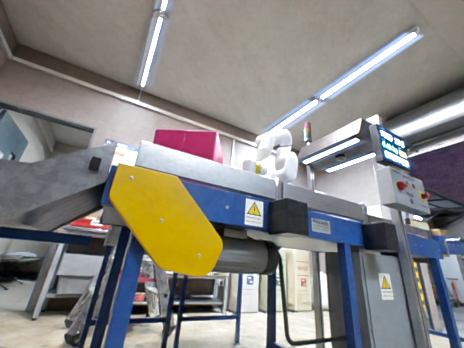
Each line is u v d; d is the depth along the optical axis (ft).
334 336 3.417
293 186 3.120
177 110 11.977
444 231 6.128
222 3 7.203
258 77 9.938
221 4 7.234
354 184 12.974
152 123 11.040
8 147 9.637
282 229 2.436
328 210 3.326
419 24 7.349
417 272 9.165
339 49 8.391
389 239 3.245
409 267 3.656
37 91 9.020
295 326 7.732
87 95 9.929
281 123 12.782
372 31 7.676
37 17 8.110
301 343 2.839
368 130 4.738
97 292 4.570
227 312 9.045
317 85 10.113
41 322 6.040
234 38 8.296
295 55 8.768
